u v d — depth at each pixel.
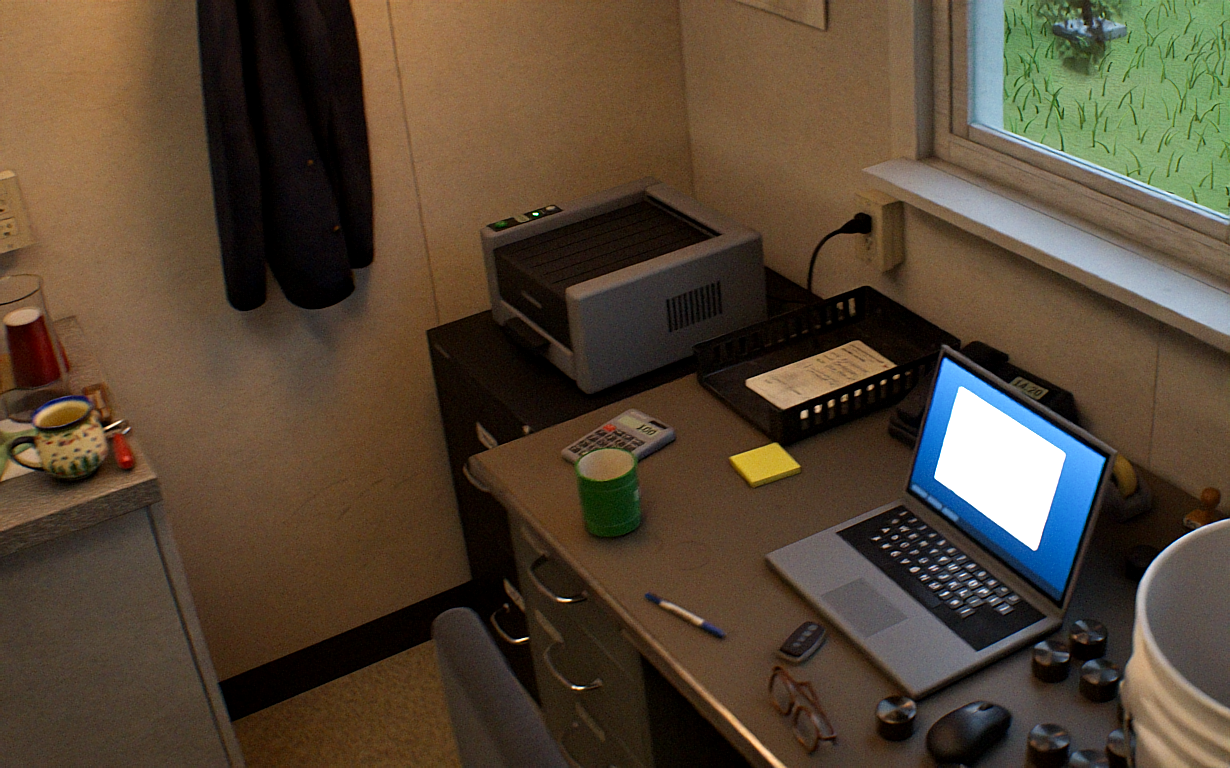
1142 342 1.987
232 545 2.601
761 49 2.577
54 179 2.207
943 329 2.368
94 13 2.160
